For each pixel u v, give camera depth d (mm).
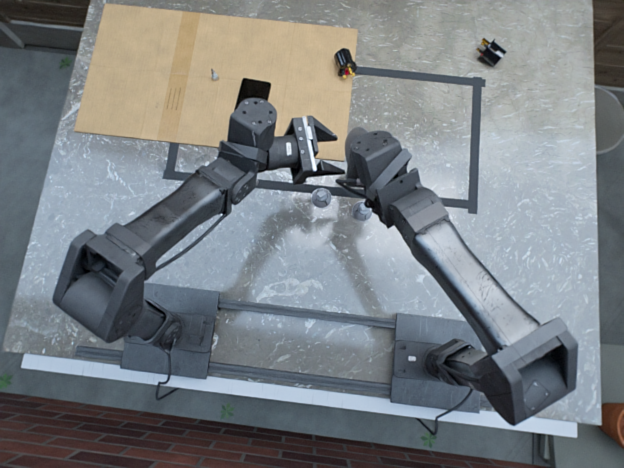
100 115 989
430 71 1015
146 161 970
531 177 960
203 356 857
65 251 928
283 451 1330
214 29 1034
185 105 993
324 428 1562
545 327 429
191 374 850
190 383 874
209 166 606
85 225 940
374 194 566
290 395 869
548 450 1481
